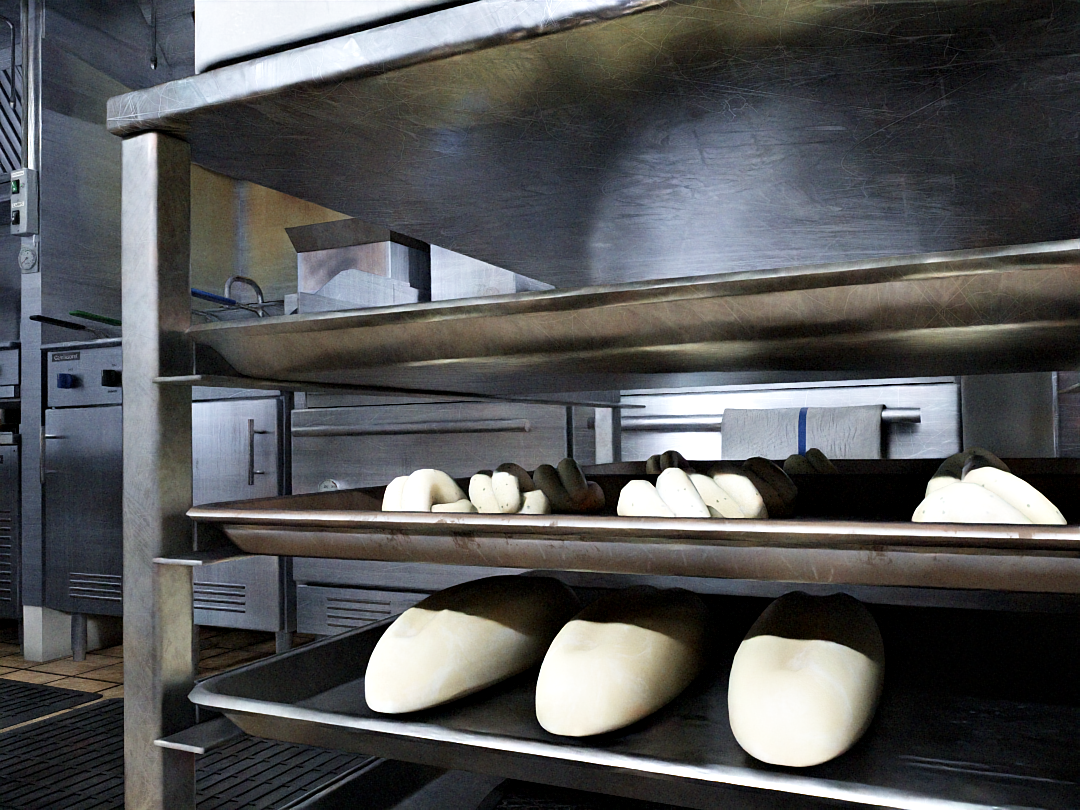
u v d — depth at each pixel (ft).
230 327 1.359
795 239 2.393
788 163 1.710
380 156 1.618
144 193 1.449
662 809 1.711
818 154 1.658
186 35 9.634
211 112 1.385
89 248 8.993
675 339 1.120
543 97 1.352
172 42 9.743
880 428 4.986
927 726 1.388
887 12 1.096
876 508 1.911
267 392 7.275
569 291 1.123
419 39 1.208
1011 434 2.884
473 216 2.073
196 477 7.545
